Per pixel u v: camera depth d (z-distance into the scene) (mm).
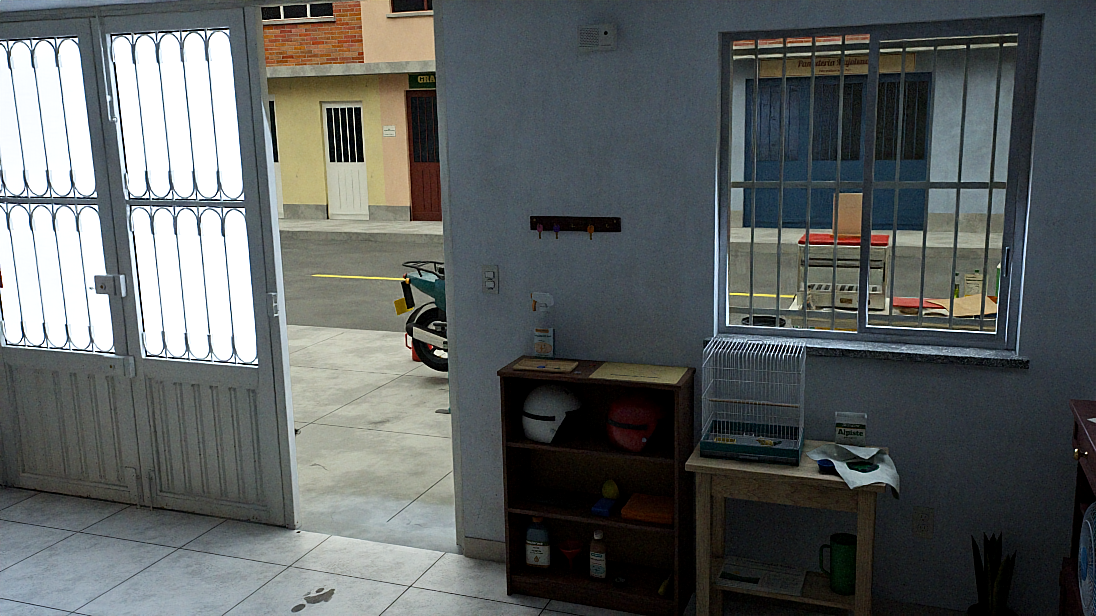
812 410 3442
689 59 3361
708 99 3364
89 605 3751
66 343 4673
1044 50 2981
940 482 3334
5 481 4982
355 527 4391
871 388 3355
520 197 3683
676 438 3372
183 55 4114
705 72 3350
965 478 3302
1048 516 3232
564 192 3616
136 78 4228
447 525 4389
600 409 3714
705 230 3455
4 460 4956
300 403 6326
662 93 3417
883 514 3423
